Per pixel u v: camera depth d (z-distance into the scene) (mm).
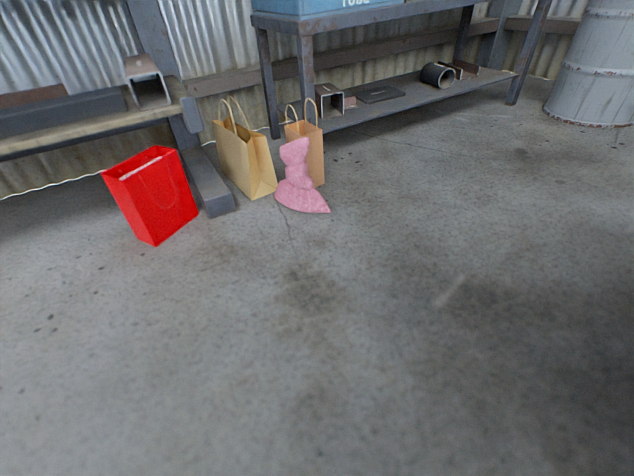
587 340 649
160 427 597
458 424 555
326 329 726
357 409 589
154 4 1073
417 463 518
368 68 1807
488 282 786
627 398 562
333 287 820
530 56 1497
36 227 1171
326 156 1396
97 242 1065
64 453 578
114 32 1234
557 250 846
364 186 1178
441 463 515
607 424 535
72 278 939
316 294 807
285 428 576
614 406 554
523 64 1517
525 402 572
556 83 1471
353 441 550
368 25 1671
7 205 1322
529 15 1867
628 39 1177
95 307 843
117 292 878
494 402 577
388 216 1026
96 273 946
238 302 811
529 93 1756
